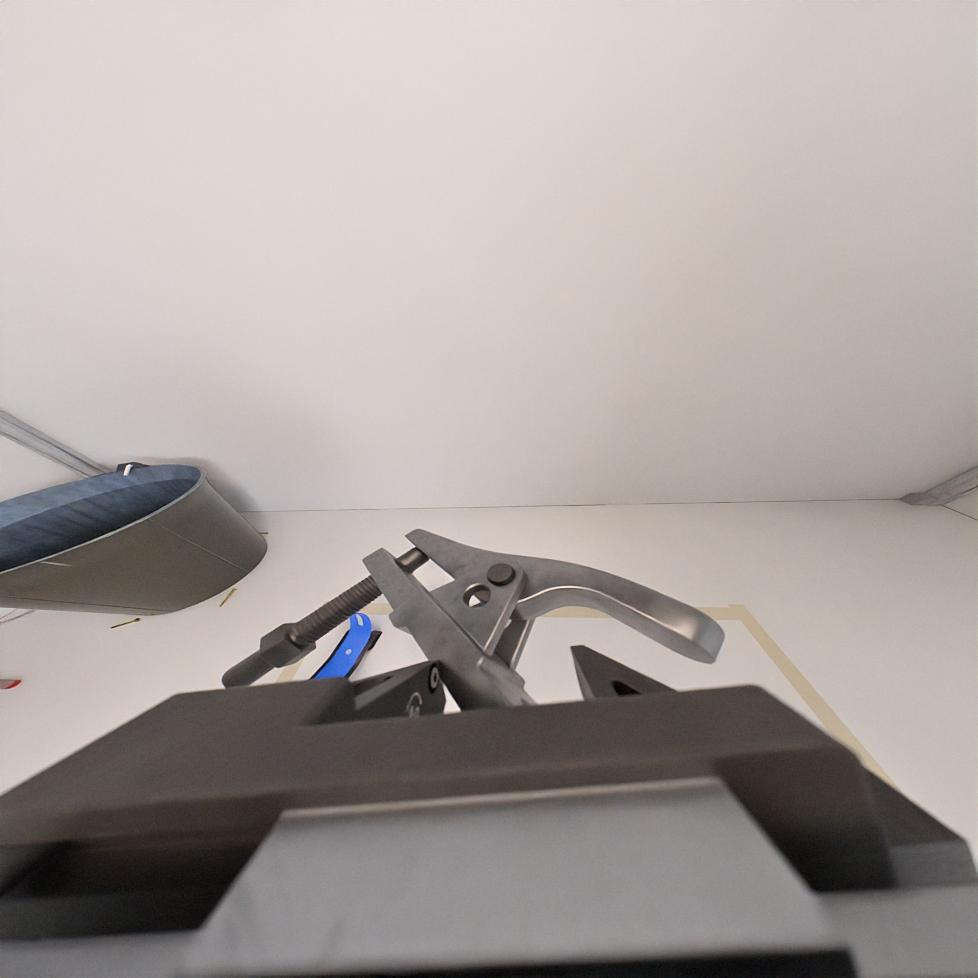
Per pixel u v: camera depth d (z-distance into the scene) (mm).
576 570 104
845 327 306
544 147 210
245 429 452
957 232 242
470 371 359
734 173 218
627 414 408
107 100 198
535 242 255
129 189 234
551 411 407
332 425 440
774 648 330
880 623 348
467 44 177
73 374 378
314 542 553
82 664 365
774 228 243
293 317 312
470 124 202
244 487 586
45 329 330
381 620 394
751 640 340
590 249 258
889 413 395
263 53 182
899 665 307
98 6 170
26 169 226
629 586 91
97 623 419
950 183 219
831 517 524
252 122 204
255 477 556
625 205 234
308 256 267
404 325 316
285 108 199
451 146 211
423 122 202
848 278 270
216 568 428
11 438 449
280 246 262
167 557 361
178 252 267
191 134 209
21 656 380
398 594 116
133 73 189
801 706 281
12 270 283
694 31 172
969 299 282
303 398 400
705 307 293
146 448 495
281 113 201
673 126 201
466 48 178
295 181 228
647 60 180
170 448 493
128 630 405
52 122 206
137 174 227
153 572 356
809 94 189
